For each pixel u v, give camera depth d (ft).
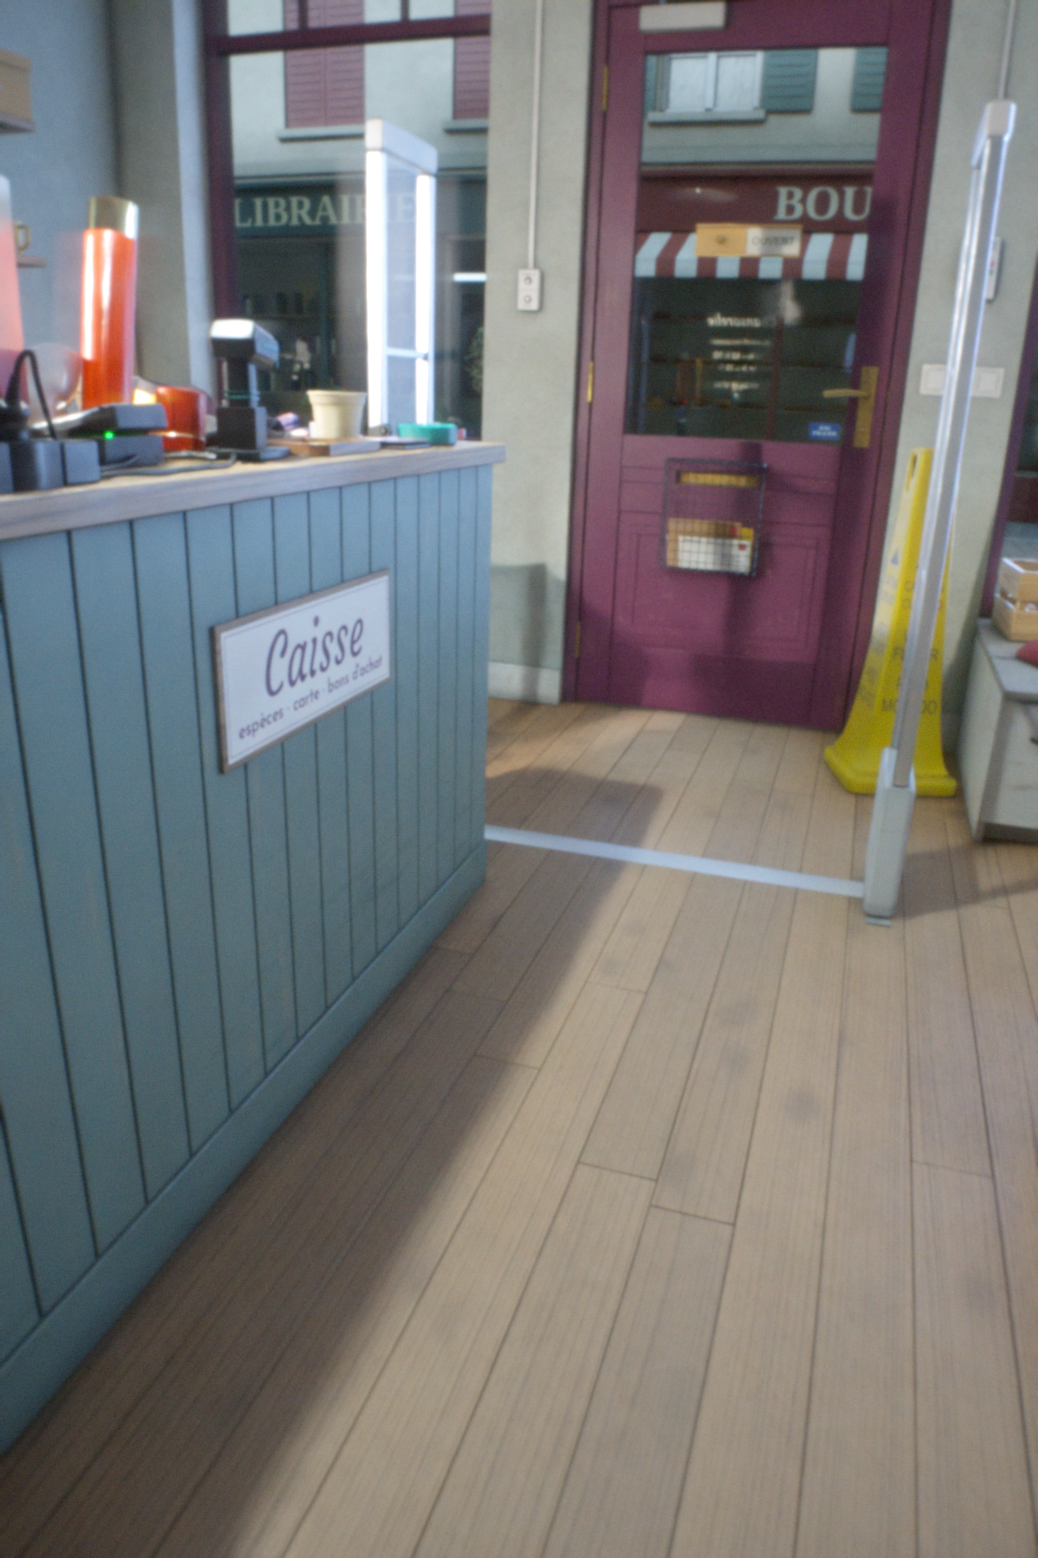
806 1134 5.100
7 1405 3.359
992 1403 3.691
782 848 8.379
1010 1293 4.179
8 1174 3.276
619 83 9.944
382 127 6.591
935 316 9.667
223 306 12.314
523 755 10.308
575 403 11.047
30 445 3.006
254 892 4.546
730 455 10.753
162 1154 4.110
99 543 3.306
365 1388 3.695
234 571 4.071
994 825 8.682
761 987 6.381
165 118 11.250
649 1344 3.917
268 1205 4.533
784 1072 5.574
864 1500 3.344
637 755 10.424
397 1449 3.477
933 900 7.581
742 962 6.659
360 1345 3.869
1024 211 9.175
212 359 12.484
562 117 10.077
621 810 9.036
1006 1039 5.917
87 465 3.244
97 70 11.034
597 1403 3.670
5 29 9.793
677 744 10.796
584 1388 3.728
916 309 9.696
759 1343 3.934
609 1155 4.919
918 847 8.487
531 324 10.805
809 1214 4.587
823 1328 4.006
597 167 10.237
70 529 3.097
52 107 10.530
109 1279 3.833
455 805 6.861
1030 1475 3.428
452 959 6.579
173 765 3.852
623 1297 4.126
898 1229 4.512
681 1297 4.134
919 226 9.567
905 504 9.203
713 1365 3.836
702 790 9.559
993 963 6.735
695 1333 3.970
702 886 7.682
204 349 12.306
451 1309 4.045
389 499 5.288
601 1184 4.732
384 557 5.327
